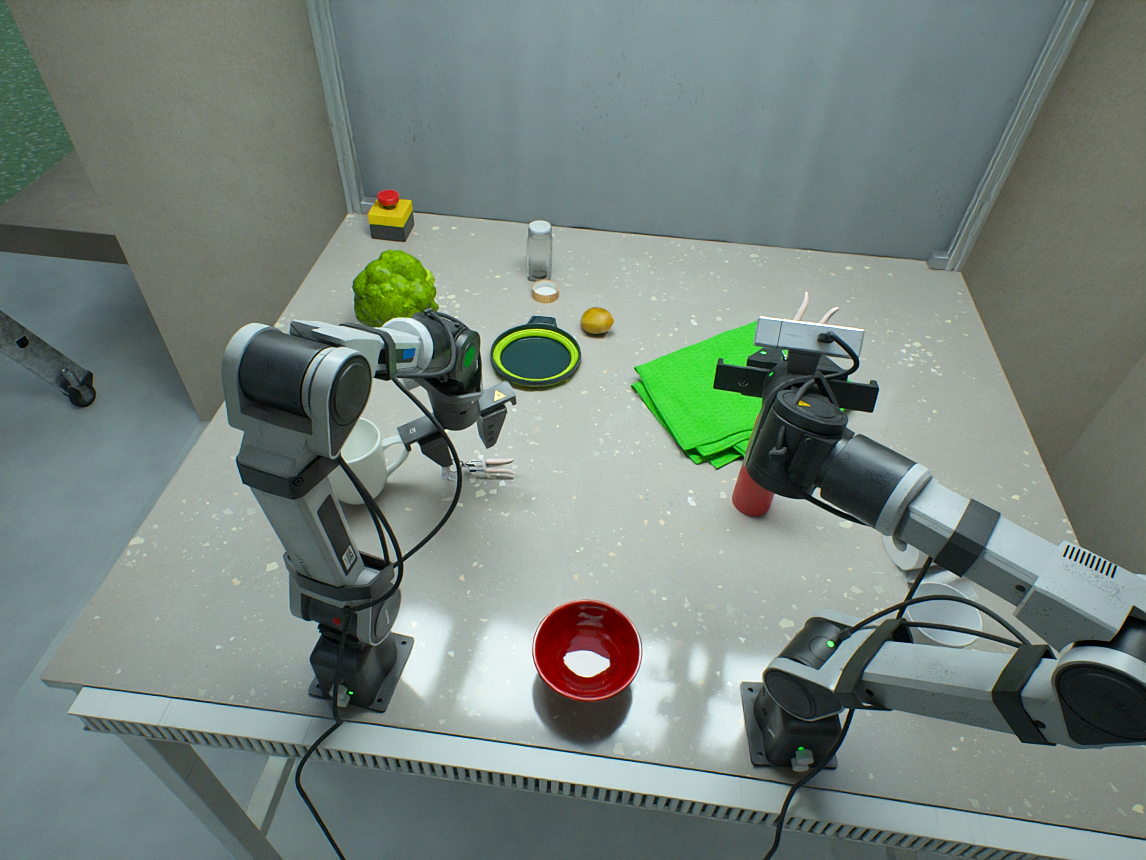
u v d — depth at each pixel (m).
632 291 1.370
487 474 1.048
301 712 0.804
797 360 0.663
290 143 1.638
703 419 1.101
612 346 1.256
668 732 0.801
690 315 1.324
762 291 1.383
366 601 0.706
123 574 0.916
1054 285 1.670
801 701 0.697
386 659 0.814
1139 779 0.787
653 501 1.023
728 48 1.249
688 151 1.381
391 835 1.532
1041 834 0.749
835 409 0.593
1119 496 1.800
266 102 1.579
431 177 1.483
